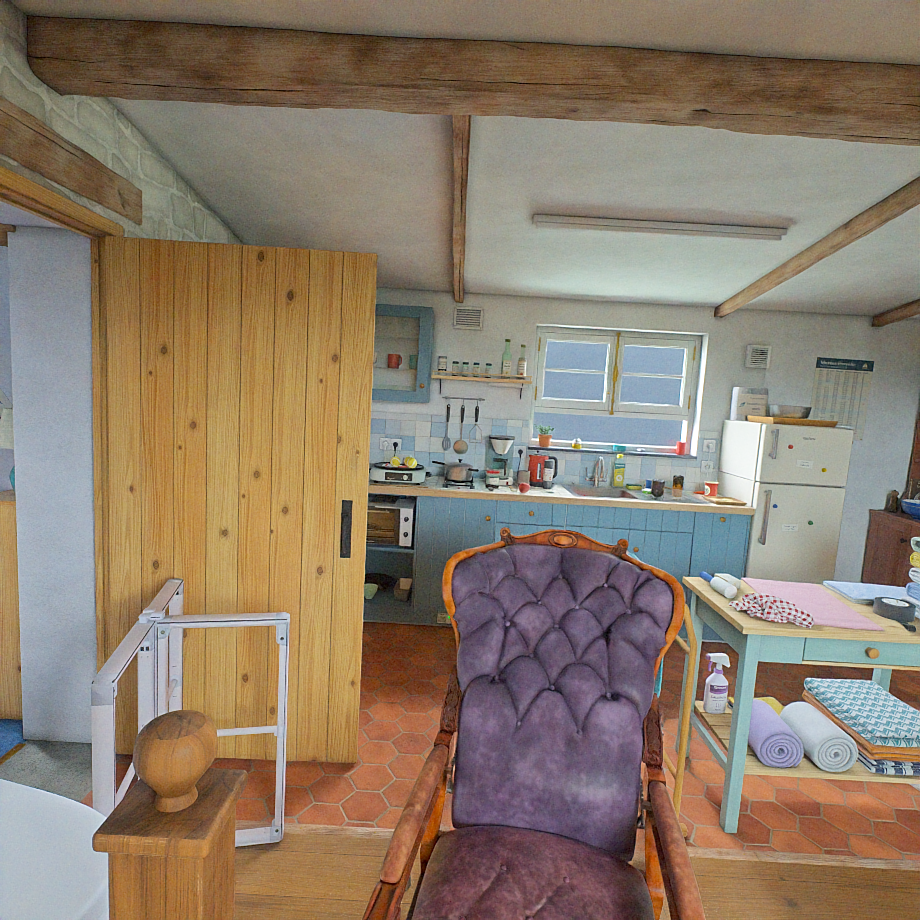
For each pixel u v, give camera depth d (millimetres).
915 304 3686
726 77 1679
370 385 2178
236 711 2316
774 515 3624
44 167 1769
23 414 2246
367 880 1808
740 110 1715
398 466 3777
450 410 4174
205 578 2250
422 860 1444
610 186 2487
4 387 2885
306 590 2265
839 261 3145
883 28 1526
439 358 4047
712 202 2575
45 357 2220
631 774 1436
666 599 1574
